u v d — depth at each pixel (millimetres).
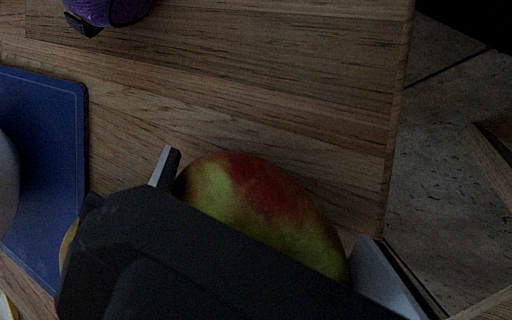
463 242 629
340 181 152
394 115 138
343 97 149
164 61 211
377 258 118
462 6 488
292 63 162
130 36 228
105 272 88
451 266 642
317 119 156
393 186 693
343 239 152
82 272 91
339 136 151
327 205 156
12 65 330
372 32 141
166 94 212
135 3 189
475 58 604
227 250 86
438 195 648
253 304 73
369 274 120
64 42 275
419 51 654
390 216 699
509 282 593
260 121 174
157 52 214
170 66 208
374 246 124
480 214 612
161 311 69
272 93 169
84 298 92
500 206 595
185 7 199
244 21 176
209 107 192
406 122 673
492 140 549
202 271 78
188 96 201
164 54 211
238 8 178
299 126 162
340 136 151
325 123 154
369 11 141
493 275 606
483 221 610
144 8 198
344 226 152
